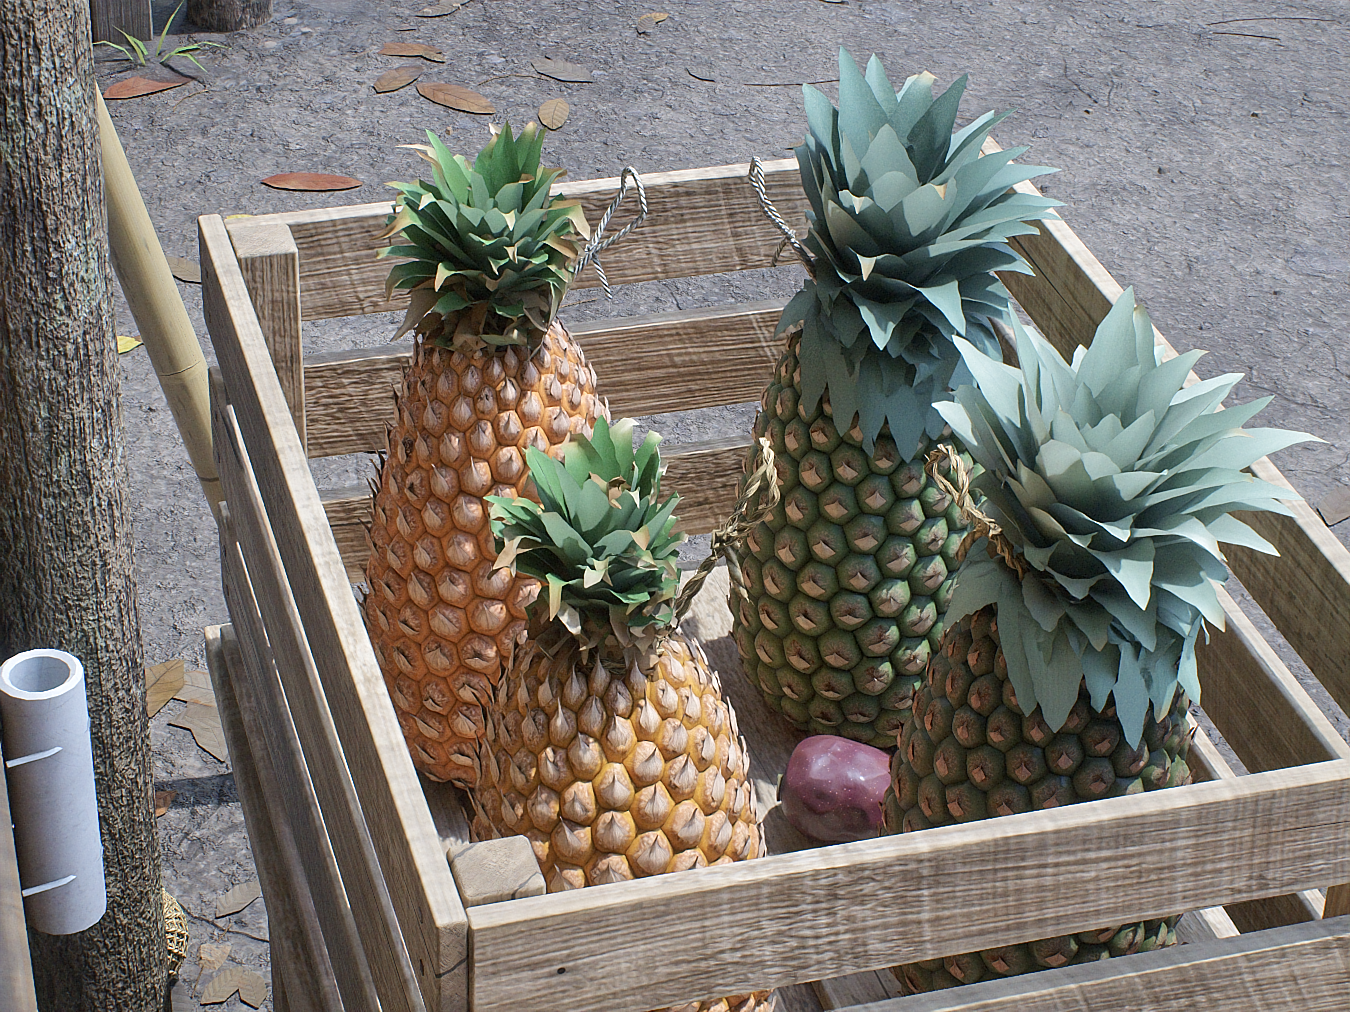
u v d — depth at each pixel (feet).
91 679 3.633
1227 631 4.033
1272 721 3.934
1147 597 3.376
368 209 4.436
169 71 8.925
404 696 4.303
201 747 6.175
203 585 6.672
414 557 4.176
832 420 4.254
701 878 3.172
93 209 3.338
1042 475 3.524
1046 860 3.288
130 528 3.616
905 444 4.215
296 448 3.856
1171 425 3.557
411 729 4.346
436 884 3.142
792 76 9.057
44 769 2.363
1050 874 3.302
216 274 4.247
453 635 4.203
